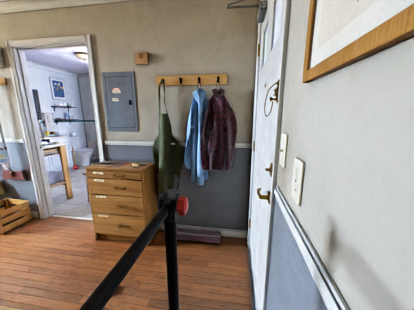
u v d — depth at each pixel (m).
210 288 1.492
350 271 0.276
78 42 1.949
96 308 0.178
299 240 0.448
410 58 0.191
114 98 2.007
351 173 0.281
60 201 3.002
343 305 0.279
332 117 0.343
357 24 0.265
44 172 2.466
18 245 1.989
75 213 2.635
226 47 1.742
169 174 2.080
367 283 0.241
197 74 1.831
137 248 0.255
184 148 2.006
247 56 1.730
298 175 0.495
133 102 1.983
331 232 0.333
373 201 0.235
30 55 3.660
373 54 0.244
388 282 0.209
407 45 0.195
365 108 0.255
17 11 1.974
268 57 1.111
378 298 0.222
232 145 1.875
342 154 0.307
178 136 1.989
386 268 0.212
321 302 0.361
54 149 2.857
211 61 1.787
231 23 1.696
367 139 0.250
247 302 1.380
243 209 2.044
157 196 2.175
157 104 1.954
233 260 1.779
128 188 1.868
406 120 0.193
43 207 2.473
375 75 0.239
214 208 2.095
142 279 1.575
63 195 3.227
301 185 0.478
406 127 0.193
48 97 4.552
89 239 2.083
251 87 1.779
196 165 1.958
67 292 1.461
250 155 1.912
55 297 1.421
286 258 0.602
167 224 0.390
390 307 0.205
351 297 0.272
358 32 0.262
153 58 1.865
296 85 0.558
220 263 1.744
